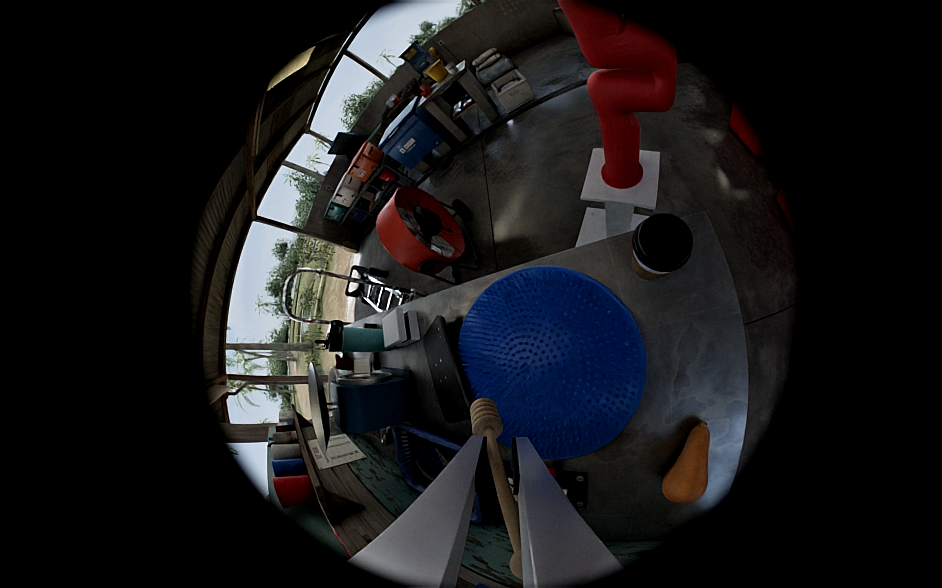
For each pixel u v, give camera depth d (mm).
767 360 376
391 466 462
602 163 475
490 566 136
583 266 289
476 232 1575
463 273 1575
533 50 1764
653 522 123
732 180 551
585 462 224
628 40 93
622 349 208
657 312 218
